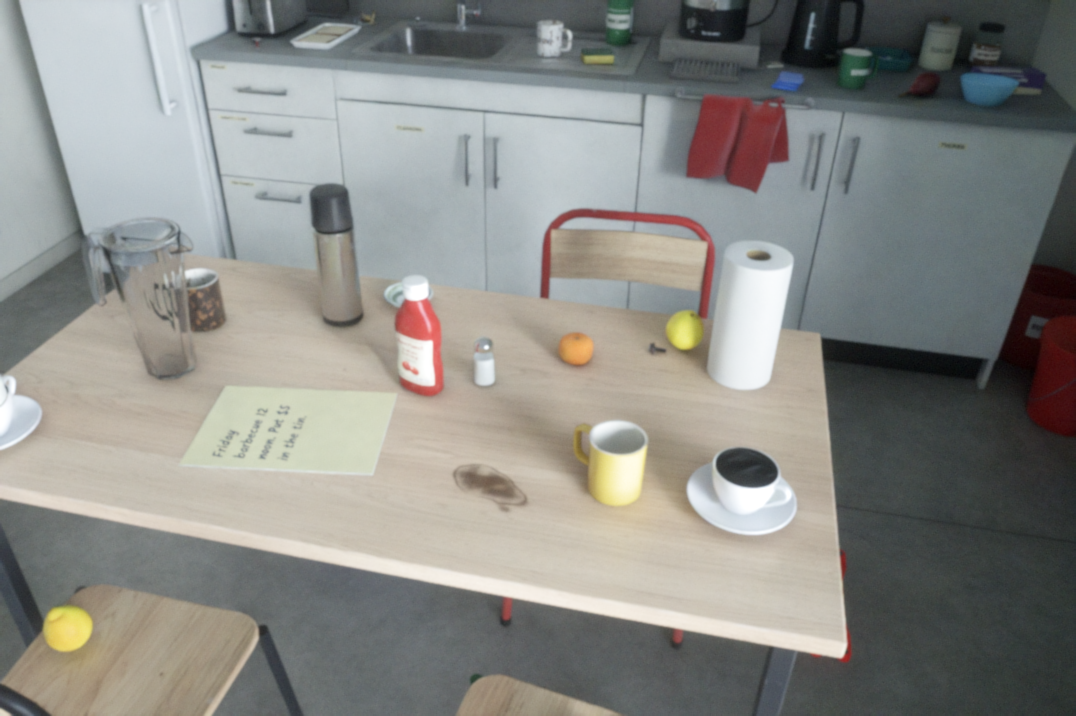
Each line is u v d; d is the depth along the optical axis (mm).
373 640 1954
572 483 1298
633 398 1481
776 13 2867
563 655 1930
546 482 1299
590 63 2670
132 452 1339
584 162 2694
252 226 3095
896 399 2766
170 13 2683
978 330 2699
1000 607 2059
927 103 2394
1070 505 2361
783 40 2907
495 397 1477
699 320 1566
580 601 1122
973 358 2826
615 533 1213
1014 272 2576
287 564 2140
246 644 1389
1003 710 1824
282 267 1858
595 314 1714
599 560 1170
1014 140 2380
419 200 2892
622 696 1844
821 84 2527
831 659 1930
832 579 1147
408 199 2899
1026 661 1930
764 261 1410
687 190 2668
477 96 2675
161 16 2689
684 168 2633
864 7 2799
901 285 2677
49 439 1362
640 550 1186
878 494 2389
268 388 1485
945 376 2880
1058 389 2556
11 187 3170
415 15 3136
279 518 1226
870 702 1839
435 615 2017
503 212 2847
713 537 1209
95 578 2089
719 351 1497
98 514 1252
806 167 2550
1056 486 2426
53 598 2034
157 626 1414
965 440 2595
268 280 1809
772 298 1413
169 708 1289
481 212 2865
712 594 1123
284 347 1596
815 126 2481
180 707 1290
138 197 3076
